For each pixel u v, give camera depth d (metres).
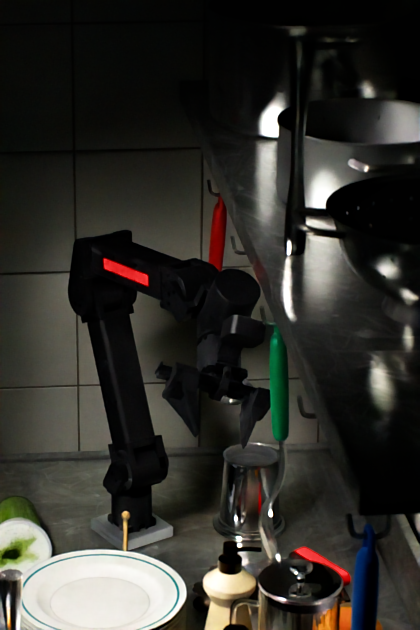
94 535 2.550
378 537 1.449
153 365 2.772
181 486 2.700
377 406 1.387
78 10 2.544
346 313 1.584
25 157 2.623
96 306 2.449
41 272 2.698
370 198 1.641
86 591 2.283
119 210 2.667
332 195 1.600
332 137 1.997
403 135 1.984
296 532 2.556
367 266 1.518
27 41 2.556
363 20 2.307
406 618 2.326
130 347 2.473
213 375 2.152
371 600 1.459
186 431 2.821
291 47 1.655
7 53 2.560
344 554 2.493
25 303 2.714
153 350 2.762
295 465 2.768
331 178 1.829
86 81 2.586
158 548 2.512
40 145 2.618
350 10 2.314
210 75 2.219
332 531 2.559
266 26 2.100
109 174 2.644
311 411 2.824
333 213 1.554
